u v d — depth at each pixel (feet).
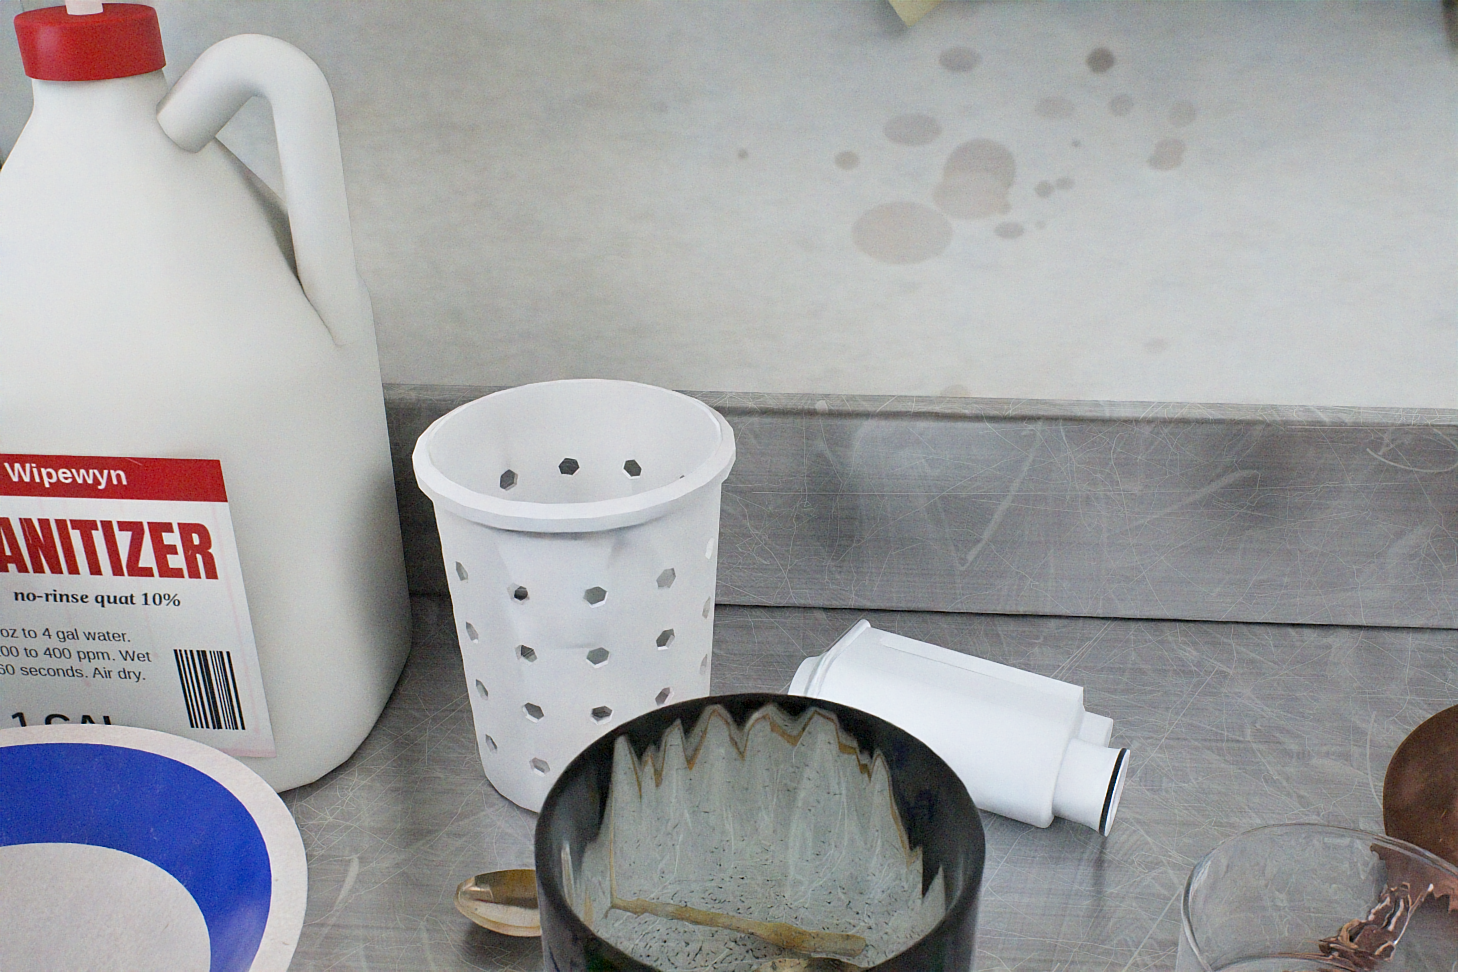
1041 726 1.615
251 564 1.564
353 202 1.919
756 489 1.999
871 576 2.052
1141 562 2.009
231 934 1.272
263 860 1.293
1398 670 1.942
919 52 1.776
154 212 1.484
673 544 1.521
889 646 1.780
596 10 1.780
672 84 1.816
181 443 1.478
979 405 1.950
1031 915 1.530
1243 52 1.749
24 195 1.485
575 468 2.004
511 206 1.906
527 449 1.752
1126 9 1.735
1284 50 1.744
